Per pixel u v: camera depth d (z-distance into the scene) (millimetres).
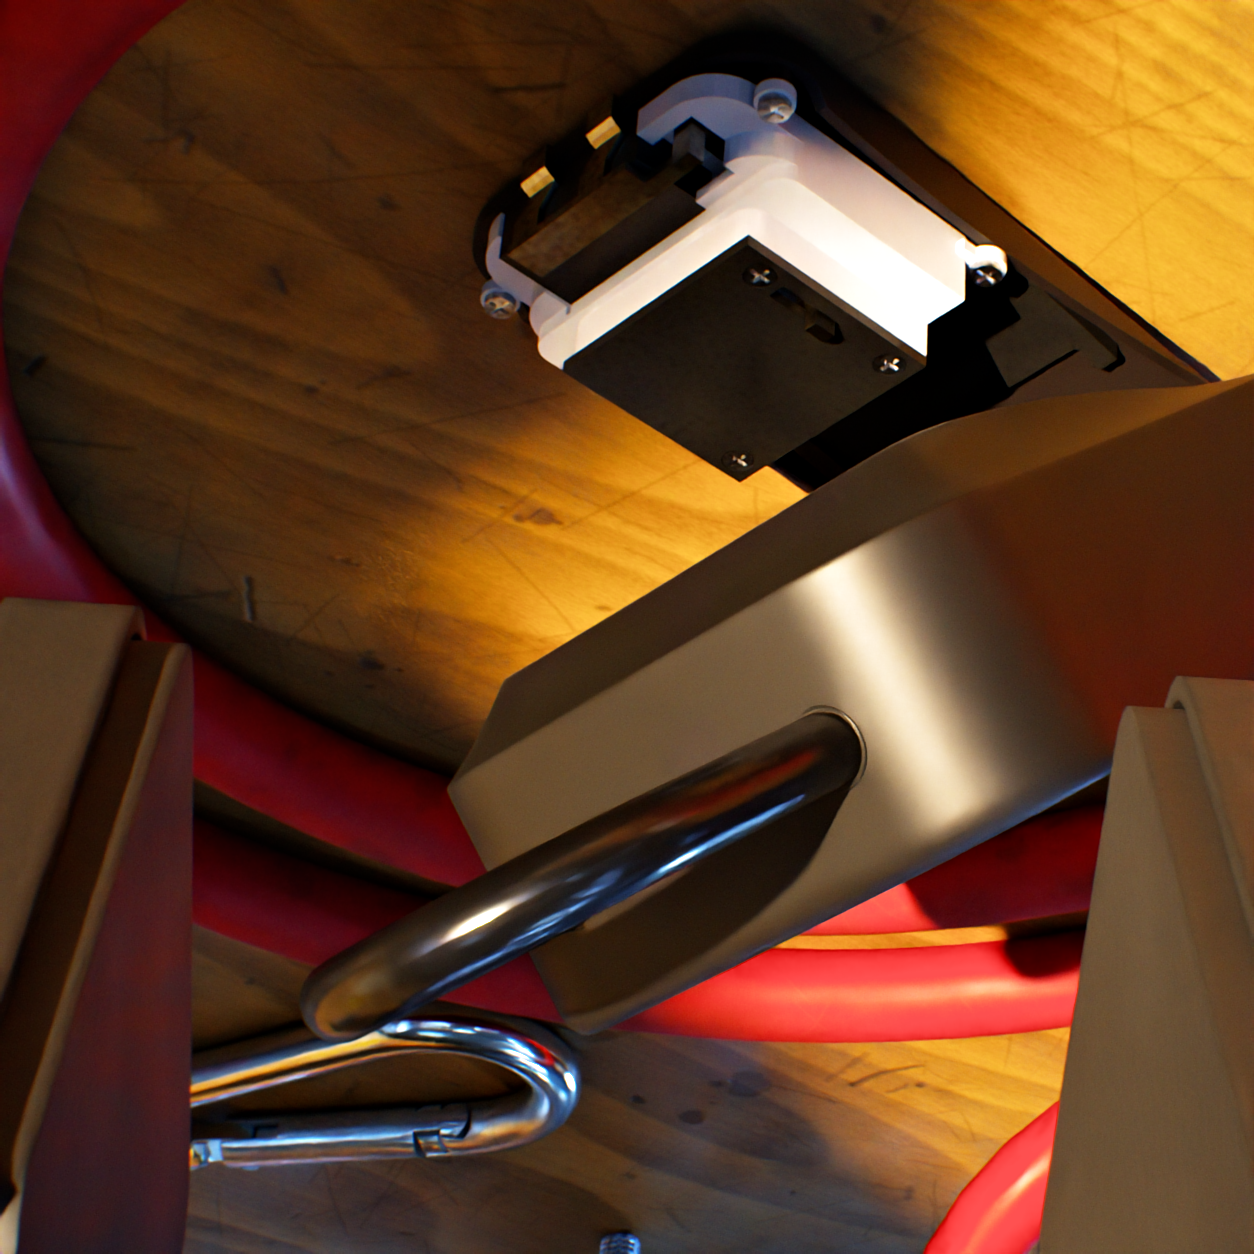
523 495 427
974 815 313
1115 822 127
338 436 418
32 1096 95
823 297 358
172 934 124
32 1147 93
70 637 118
